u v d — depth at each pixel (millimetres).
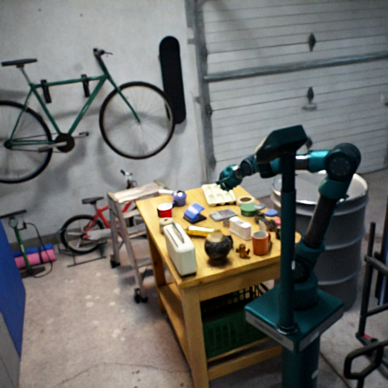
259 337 2262
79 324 2872
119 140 3791
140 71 3606
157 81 3695
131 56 3528
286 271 1388
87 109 3577
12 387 2238
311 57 4081
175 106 3756
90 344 2680
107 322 2867
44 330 2842
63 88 3437
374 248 3447
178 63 3601
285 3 3761
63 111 3512
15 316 2700
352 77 4348
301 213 2419
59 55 3324
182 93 3728
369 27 4176
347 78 4331
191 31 3621
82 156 3728
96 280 3358
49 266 3620
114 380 2389
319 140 4528
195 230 2088
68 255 3770
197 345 1996
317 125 4438
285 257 1364
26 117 3425
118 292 3181
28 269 3507
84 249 3744
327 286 2620
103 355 2580
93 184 3872
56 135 3572
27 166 3589
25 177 3297
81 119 3593
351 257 2579
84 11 3258
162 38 3558
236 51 3783
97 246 3766
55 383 2402
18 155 3525
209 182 4198
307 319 1563
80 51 3368
